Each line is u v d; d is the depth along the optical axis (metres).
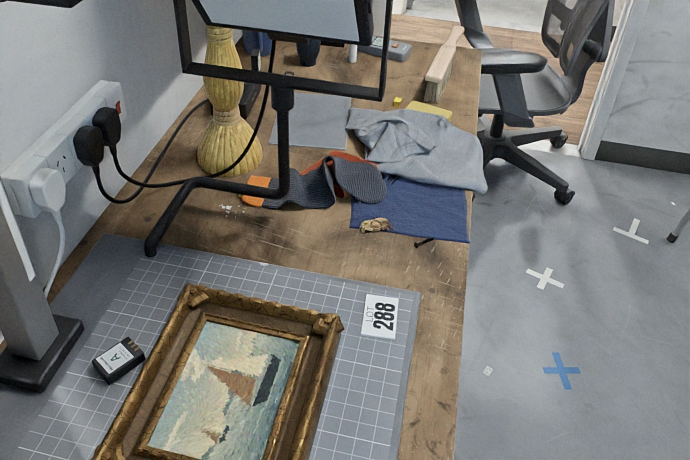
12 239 0.633
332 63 1.436
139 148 1.105
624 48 2.497
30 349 0.705
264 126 1.218
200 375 0.700
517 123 2.226
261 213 1.016
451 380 0.782
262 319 0.765
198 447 0.634
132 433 0.639
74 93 0.881
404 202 1.052
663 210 2.570
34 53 0.781
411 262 0.942
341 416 0.702
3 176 0.749
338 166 1.060
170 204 0.939
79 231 0.952
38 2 0.426
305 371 0.714
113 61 0.971
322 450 0.669
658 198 2.632
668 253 2.367
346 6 0.729
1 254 0.620
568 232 2.438
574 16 2.357
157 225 0.901
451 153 1.167
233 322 0.755
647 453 1.723
